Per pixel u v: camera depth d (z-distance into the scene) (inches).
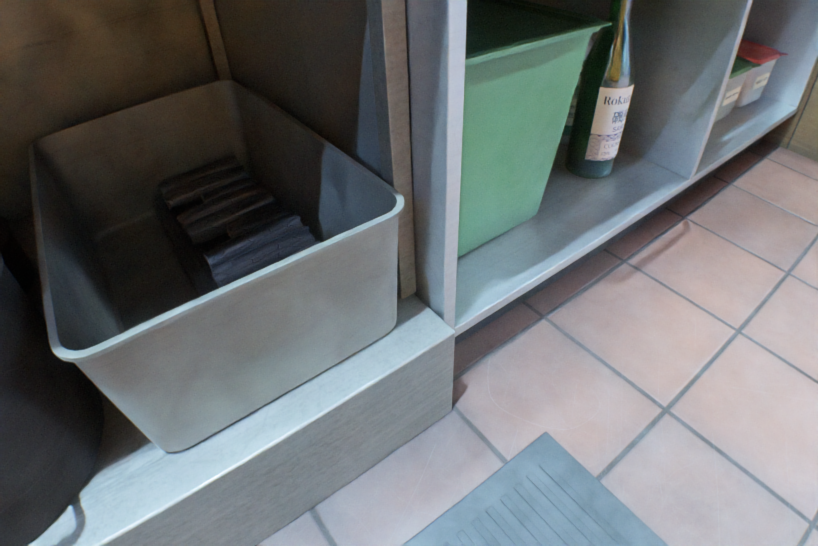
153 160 24.12
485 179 21.02
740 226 32.49
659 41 26.49
